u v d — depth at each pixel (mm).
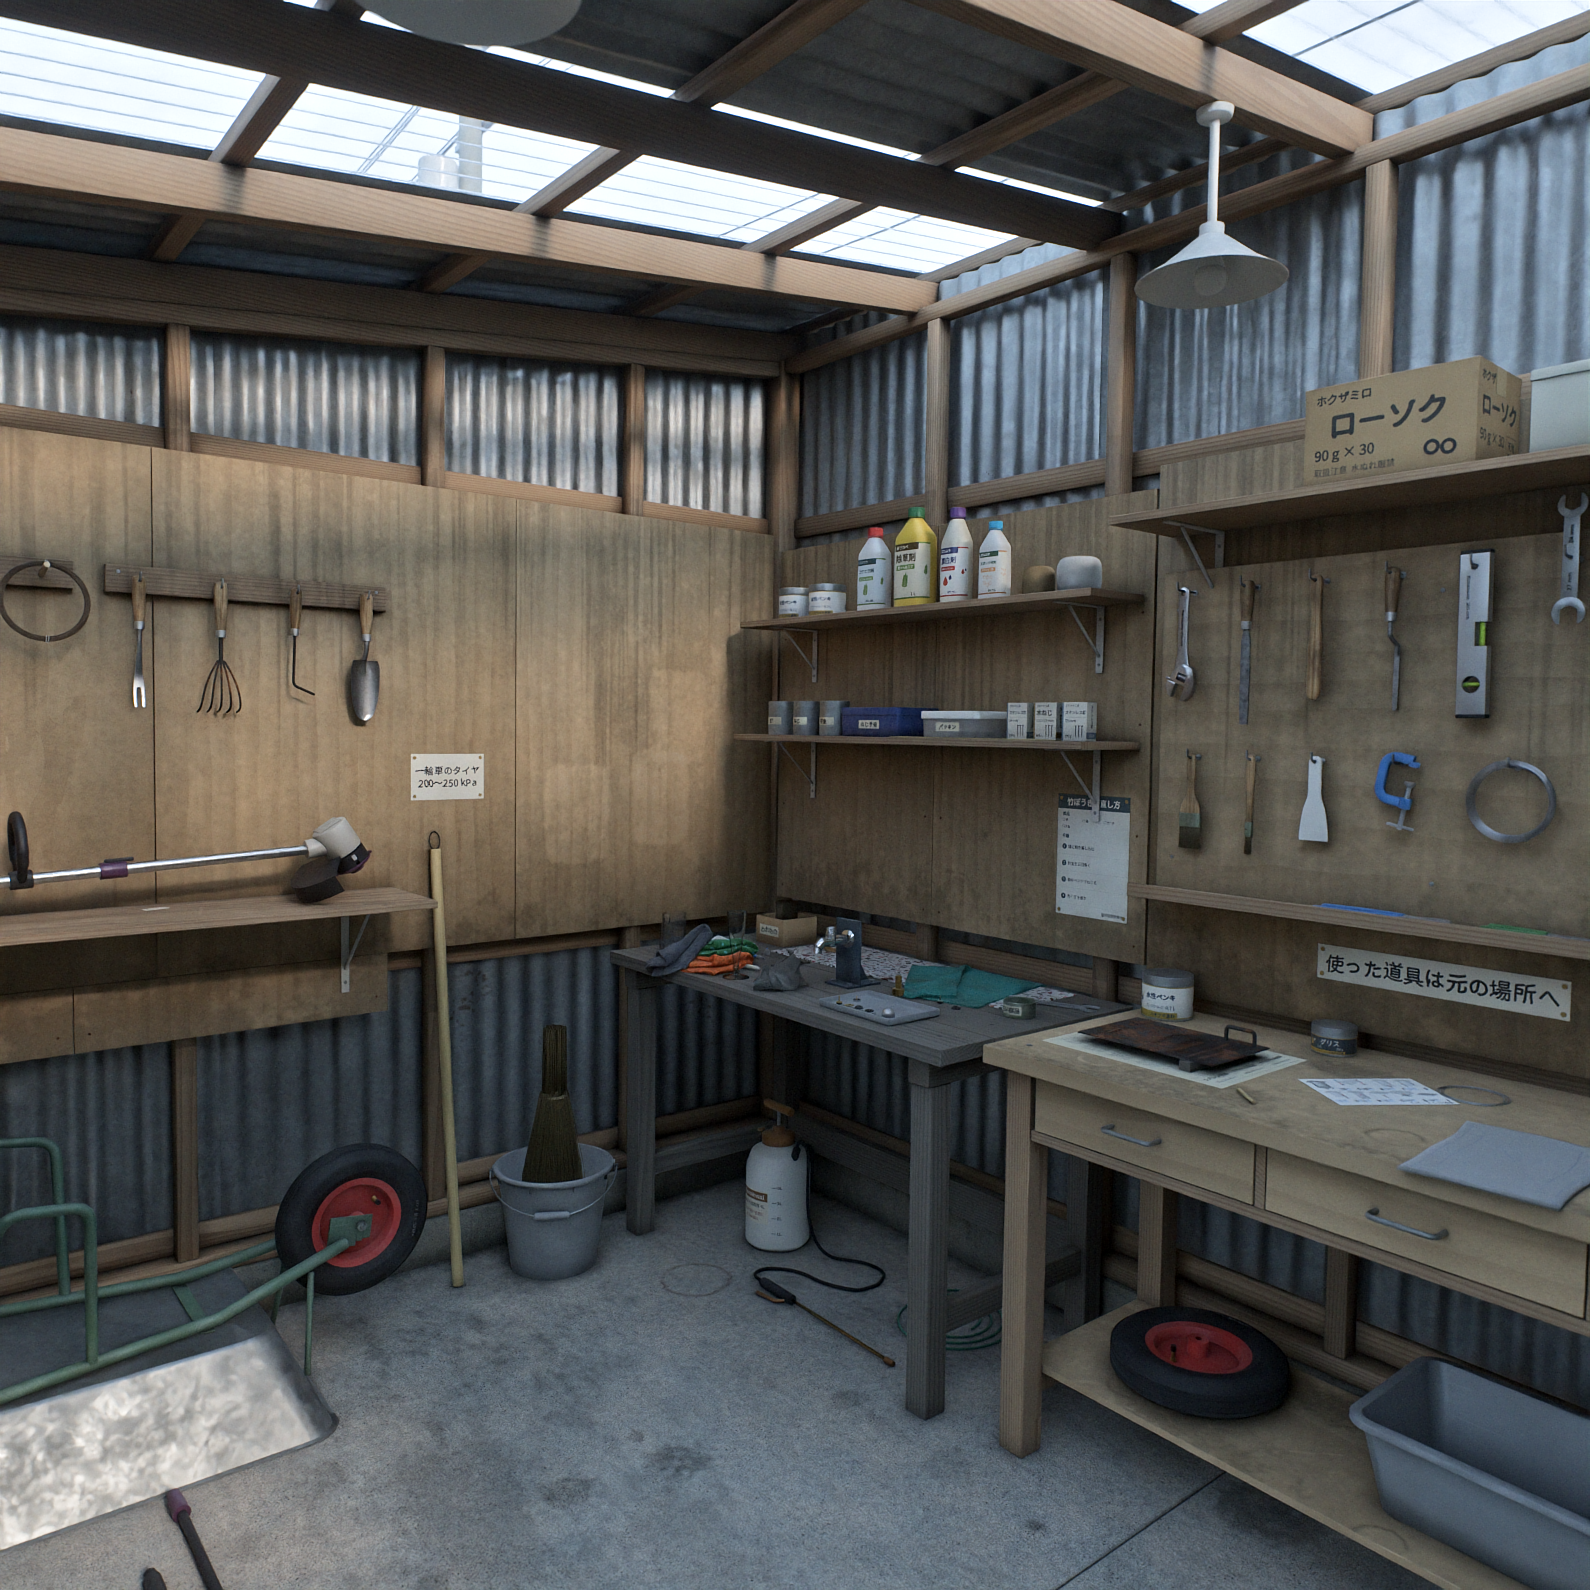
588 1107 3553
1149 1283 2661
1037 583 2829
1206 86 2042
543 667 3303
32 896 2566
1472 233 2281
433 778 3118
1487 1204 1646
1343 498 2216
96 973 2649
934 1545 2108
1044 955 3120
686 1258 3234
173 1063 2789
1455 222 2292
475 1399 2544
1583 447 1852
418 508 3060
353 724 2982
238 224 2622
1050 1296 3009
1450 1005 2251
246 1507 2182
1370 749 2329
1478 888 2181
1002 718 2988
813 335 3799
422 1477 2278
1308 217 2521
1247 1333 2377
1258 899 2401
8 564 2495
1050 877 2985
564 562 3329
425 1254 3164
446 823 3147
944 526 3243
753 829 3790
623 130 2026
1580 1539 1708
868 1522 2167
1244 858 2541
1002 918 3109
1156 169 2792
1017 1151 2353
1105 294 2929
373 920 3036
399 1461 2326
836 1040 3782
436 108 1858
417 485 3056
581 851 3404
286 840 2893
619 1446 2385
